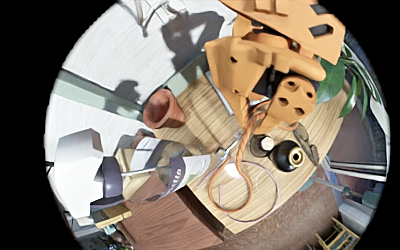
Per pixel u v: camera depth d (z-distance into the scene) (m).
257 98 0.169
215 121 0.236
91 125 0.120
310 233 0.627
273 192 0.192
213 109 0.240
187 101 0.259
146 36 0.089
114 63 0.086
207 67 0.244
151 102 0.192
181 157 0.107
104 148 0.196
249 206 0.200
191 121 0.249
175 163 0.093
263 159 0.206
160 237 0.221
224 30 0.171
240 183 0.211
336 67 0.056
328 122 0.169
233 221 0.203
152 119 0.199
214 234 0.192
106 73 0.086
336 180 0.654
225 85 0.061
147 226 0.237
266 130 0.092
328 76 0.074
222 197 0.216
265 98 0.203
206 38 0.176
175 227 0.213
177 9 0.057
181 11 0.067
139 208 0.248
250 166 0.210
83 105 0.074
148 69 0.161
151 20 0.062
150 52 0.129
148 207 0.238
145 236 0.238
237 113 0.096
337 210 0.539
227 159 0.212
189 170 0.122
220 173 0.223
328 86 0.081
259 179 0.203
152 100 0.191
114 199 0.056
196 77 0.254
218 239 0.185
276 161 0.131
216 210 0.215
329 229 0.494
